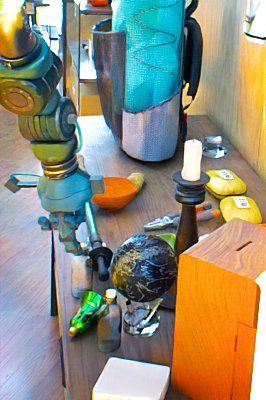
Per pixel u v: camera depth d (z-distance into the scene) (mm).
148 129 1770
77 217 1130
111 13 3408
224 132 2167
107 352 1058
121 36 1794
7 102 978
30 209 3138
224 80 2160
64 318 1136
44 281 2556
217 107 2242
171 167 1843
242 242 970
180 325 956
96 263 1284
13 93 962
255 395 929
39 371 2073
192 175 1171
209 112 2339
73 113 1065
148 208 1576
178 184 1177
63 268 1289
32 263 2675
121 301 1196
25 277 2573
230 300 898
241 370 913
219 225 1519
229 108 2111
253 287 873
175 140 1856
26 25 908
